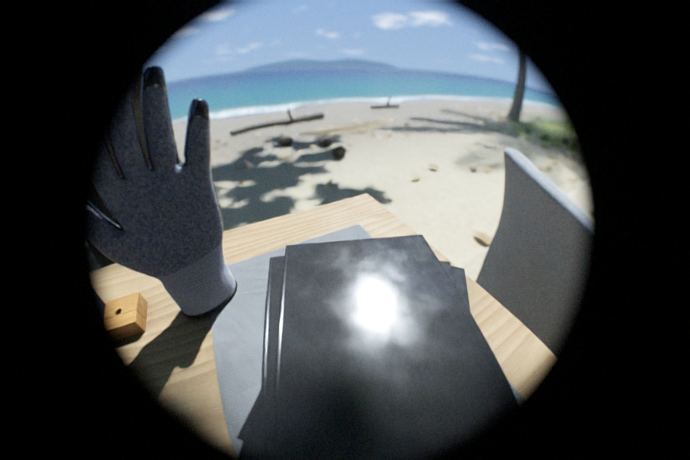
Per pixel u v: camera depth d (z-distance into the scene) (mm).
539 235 351
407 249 254
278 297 213
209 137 178
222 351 204
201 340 212
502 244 511
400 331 177
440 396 137
